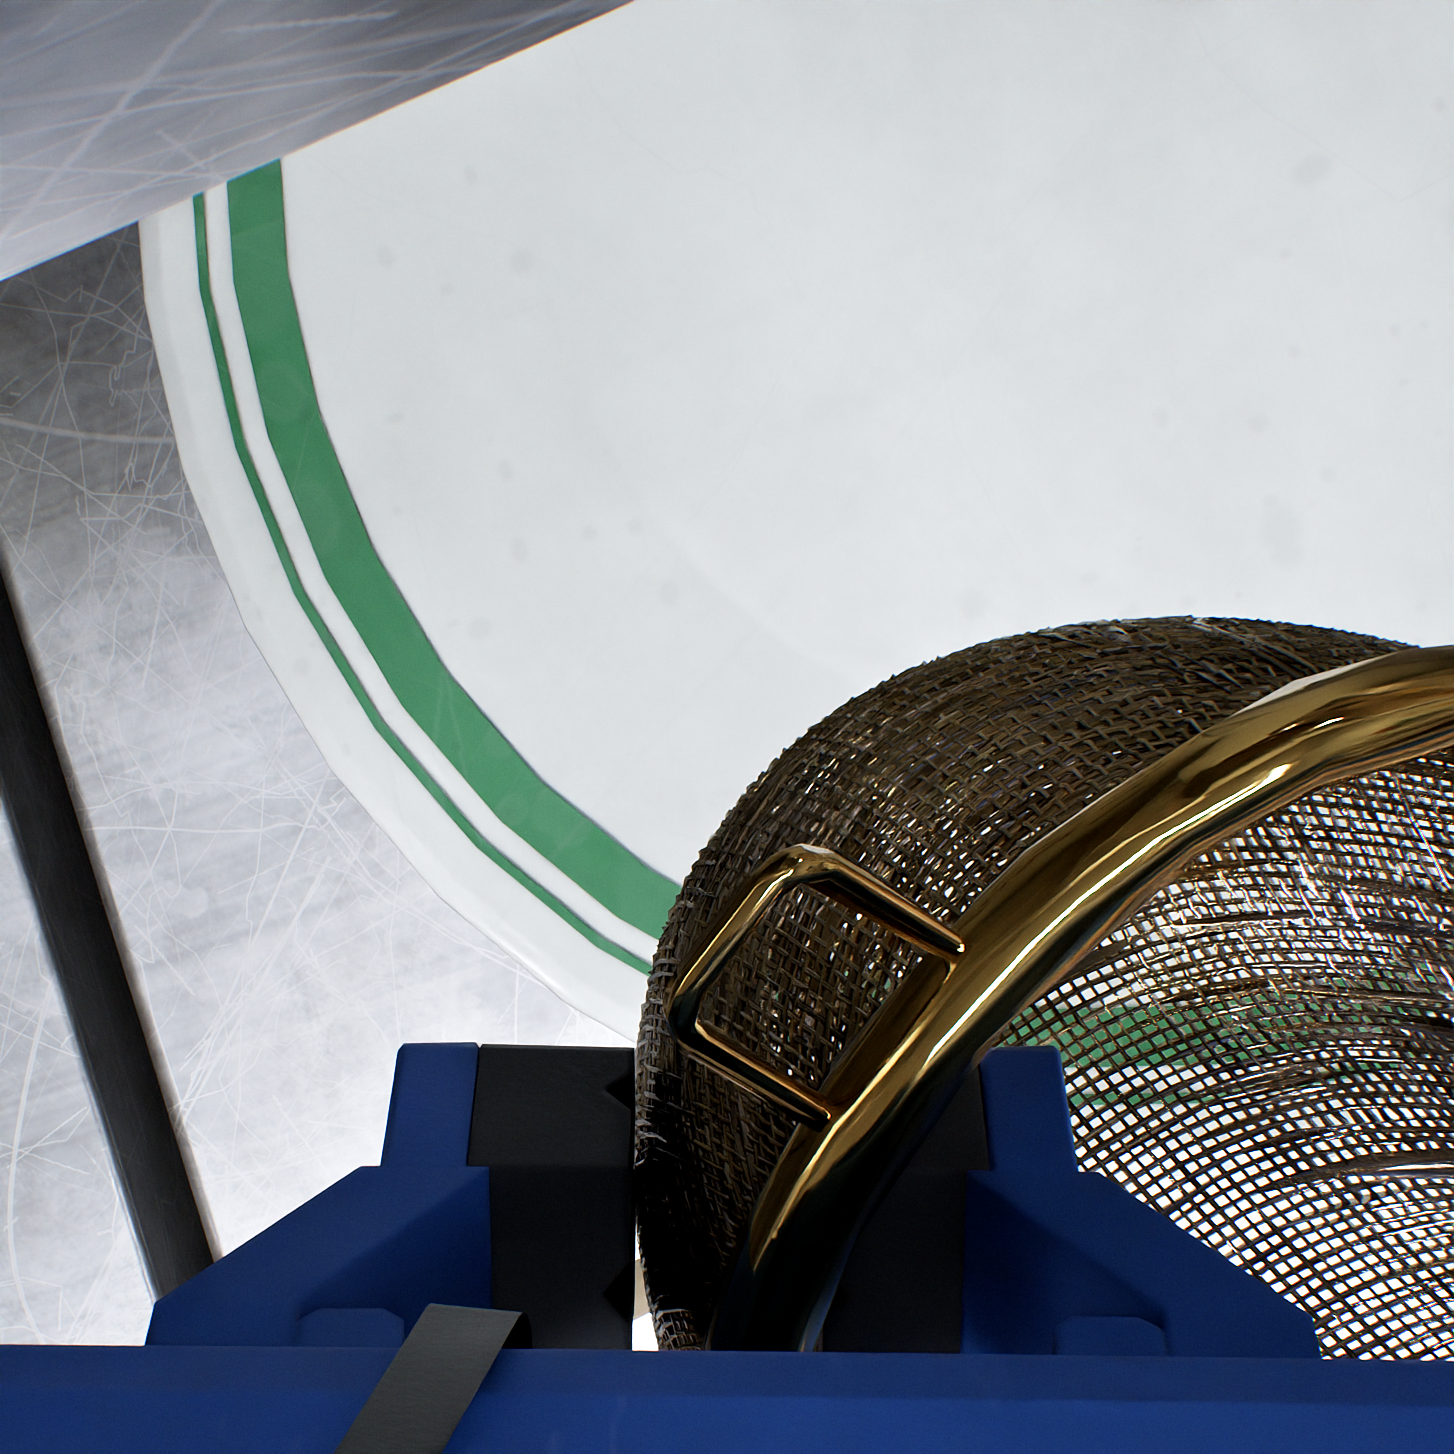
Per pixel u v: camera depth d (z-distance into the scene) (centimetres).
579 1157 22.6
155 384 58.1
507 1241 22.7
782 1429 18.5
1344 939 27.4
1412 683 21.3
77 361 58.6
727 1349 21.5
